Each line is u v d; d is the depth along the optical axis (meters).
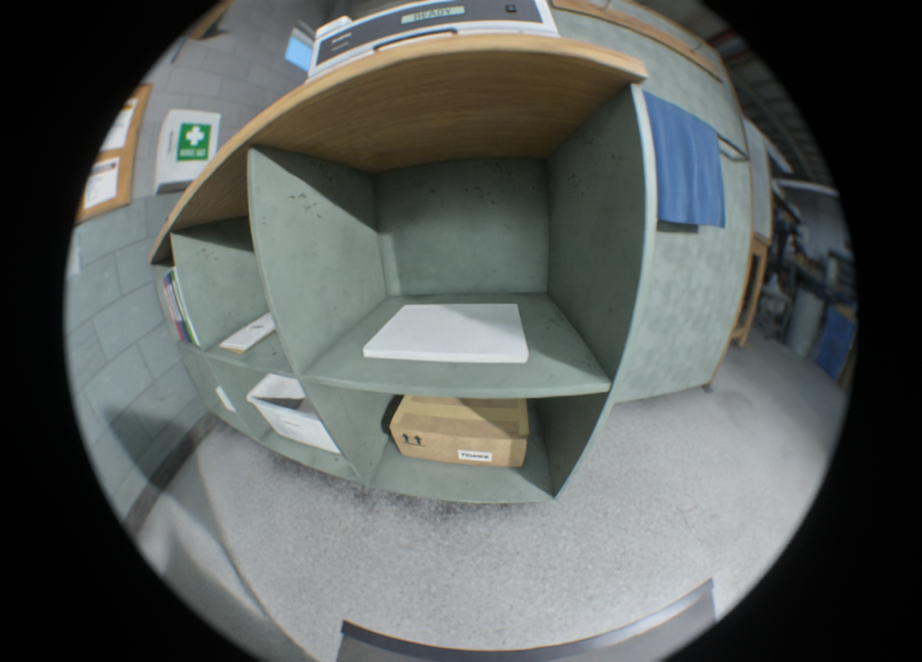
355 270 0.512
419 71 0.140
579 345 0.362
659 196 0.374
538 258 0.608
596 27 0.196
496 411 0.573
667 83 0.236
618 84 0.118
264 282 0.254
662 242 0.497
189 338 0.443
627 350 0.236
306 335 0.346
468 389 0.290
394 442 0.636
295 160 0.263
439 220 0.595
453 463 0.563
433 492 0.477
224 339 0.469
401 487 0.488
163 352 0.384
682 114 0.233
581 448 0.335
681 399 0.689
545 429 0.609
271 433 0.599
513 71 0.143
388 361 0.360
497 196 0.551
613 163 0.206
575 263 0.403
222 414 0.616
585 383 0.273
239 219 0.496
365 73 0.124
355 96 0.163
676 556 0.160
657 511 0.326
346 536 0.383
